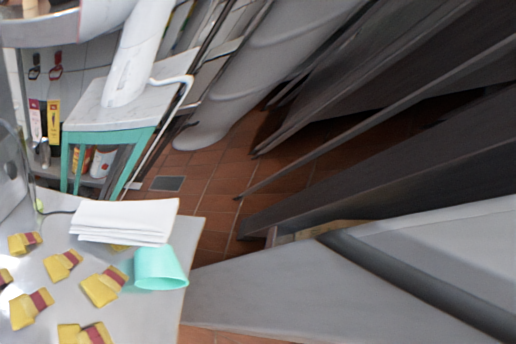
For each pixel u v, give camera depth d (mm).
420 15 1193
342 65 1375
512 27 1186
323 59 1603
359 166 965
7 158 344
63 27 634
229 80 1503
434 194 809
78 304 301
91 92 584
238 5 1841
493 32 1194
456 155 797
